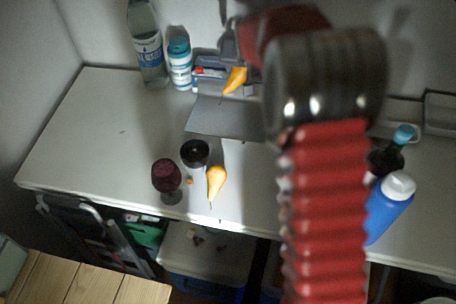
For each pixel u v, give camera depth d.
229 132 1.025
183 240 1.266
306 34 0.279
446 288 1.204
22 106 1.074
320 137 0.295
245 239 1.237
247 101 1.062
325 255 0.324
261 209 0.894
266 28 0.360
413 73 0.962
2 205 1.094
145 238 1.439
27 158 1.089
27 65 1.052
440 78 0.948
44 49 1.103
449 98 0.942
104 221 1.043
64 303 0.830
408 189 0.618
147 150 1.036
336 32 0.273
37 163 1.074
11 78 1.005
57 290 0.848
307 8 0.354
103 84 1.200
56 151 1.085
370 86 0.268
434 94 0.948
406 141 0.613
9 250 0.820
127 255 1.297
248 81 0.698
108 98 1.164
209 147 0.934
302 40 0.272
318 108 0.279
